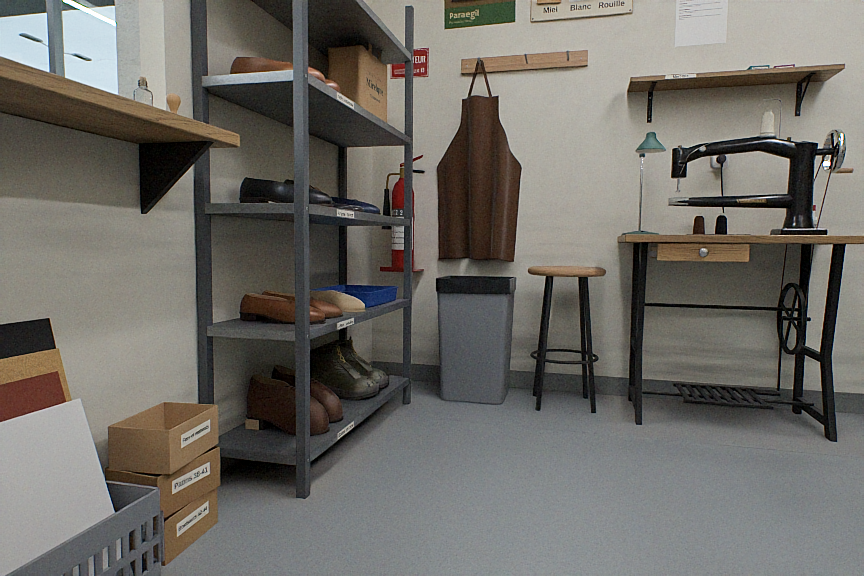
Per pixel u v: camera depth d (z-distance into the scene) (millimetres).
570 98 2662
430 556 1289
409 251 2459
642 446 2015
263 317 1767
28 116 1106
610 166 2638
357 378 2154
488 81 2751
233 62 1678
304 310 1532
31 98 965
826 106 2409
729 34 2481
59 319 1196
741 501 1590
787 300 2495
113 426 1270
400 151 2884
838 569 1261
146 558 1145
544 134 2702
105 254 1305
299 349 1543
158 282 1470
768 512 1526
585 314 2414
